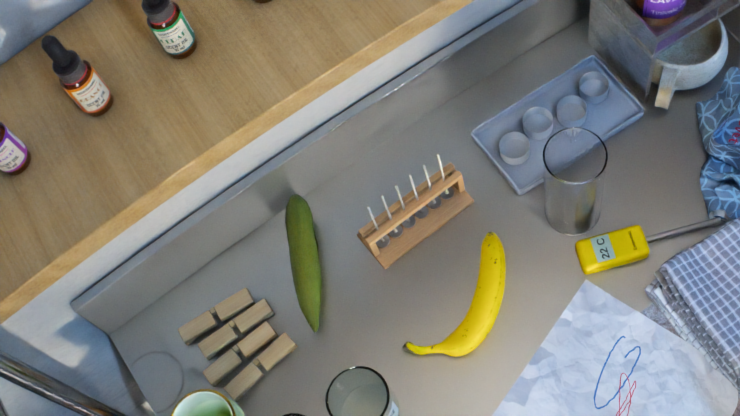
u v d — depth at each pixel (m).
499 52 1.092
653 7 0.981
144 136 0.621
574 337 1.040
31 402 1.079
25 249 0.602
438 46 1.031
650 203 1.079
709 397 1.020
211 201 0.991
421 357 1.038
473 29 1.045
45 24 0.645
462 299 1.054
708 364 1.012
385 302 1.054
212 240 1.035
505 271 1.043
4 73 0.639
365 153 1.096
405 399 1.027
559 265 1.062
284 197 1.061
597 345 1.036
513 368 1.034
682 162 1.092
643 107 1.096
